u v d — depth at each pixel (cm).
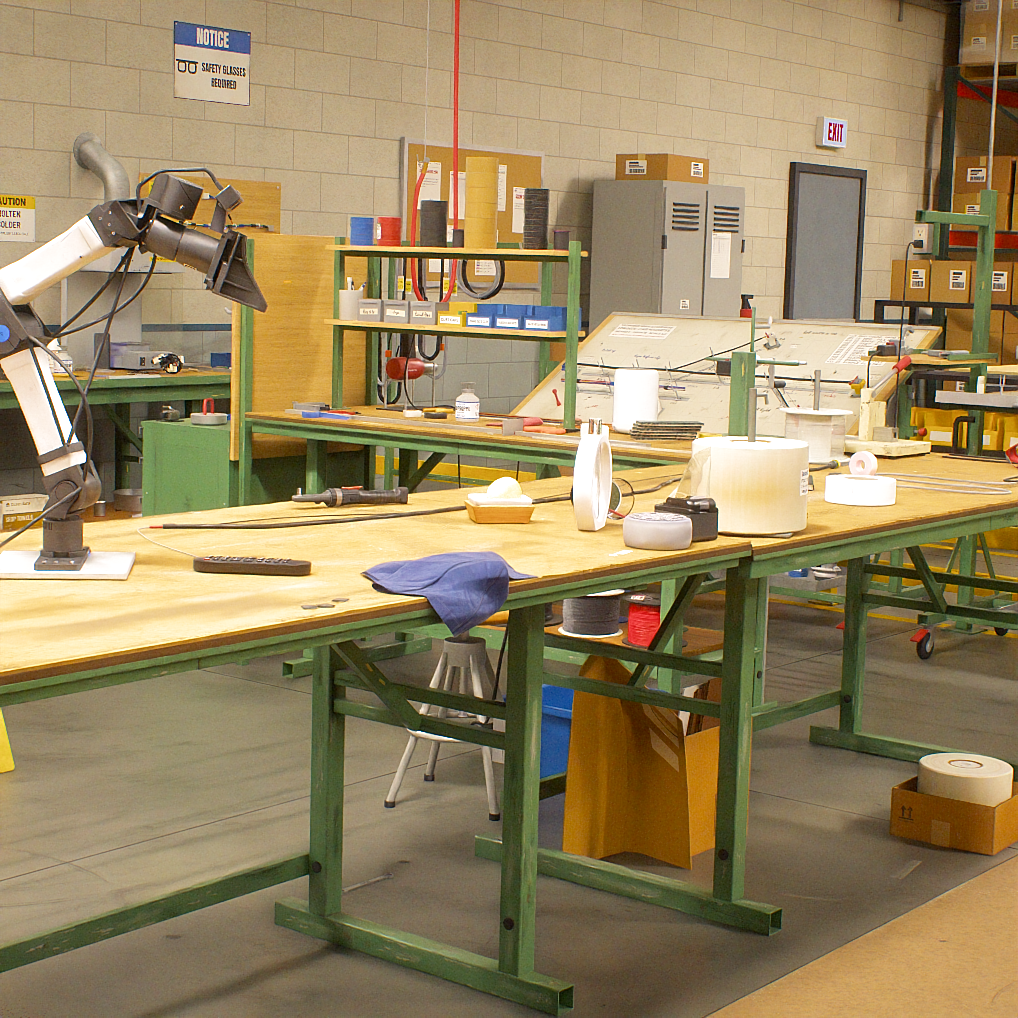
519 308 625.5
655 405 603.5
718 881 415.3
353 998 367.1
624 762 460.8
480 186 621.7
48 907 413.0
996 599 747.2
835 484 437.2
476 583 298.7
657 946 400.2
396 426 609.7
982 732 597.8
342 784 397.2
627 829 464.2
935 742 583.2
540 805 502.4
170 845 459.0
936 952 400.1
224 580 302.3
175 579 301.9
